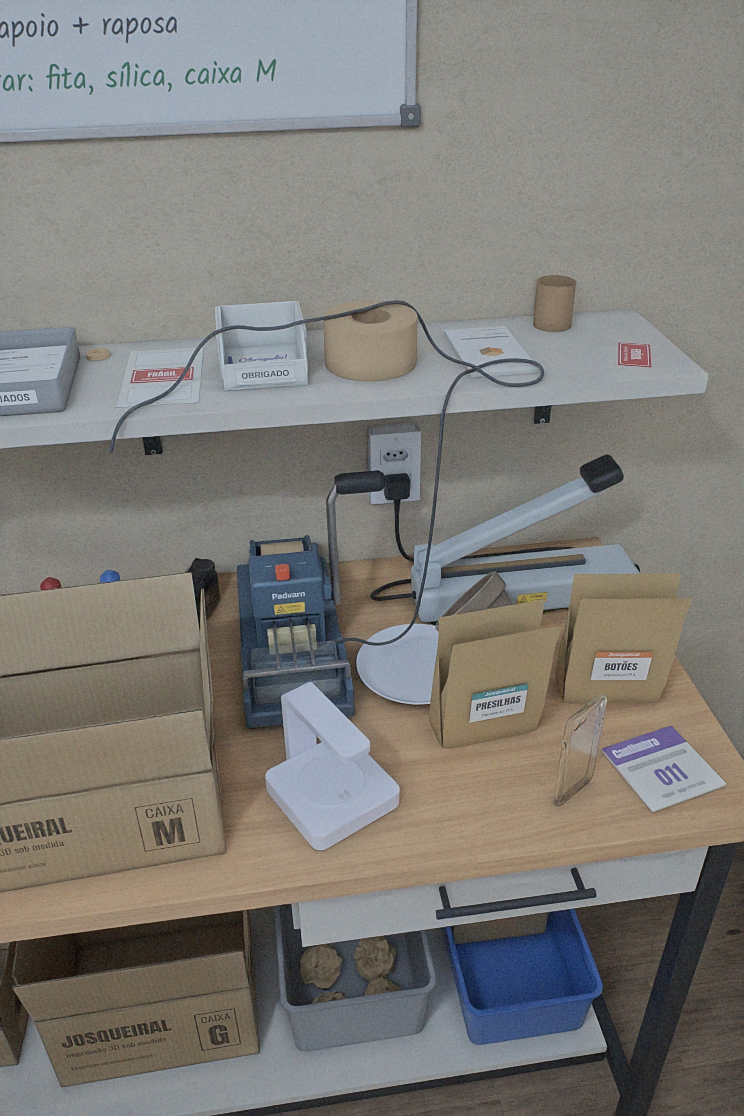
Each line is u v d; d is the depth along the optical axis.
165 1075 1.529
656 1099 1.628
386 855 1.010
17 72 1.029
